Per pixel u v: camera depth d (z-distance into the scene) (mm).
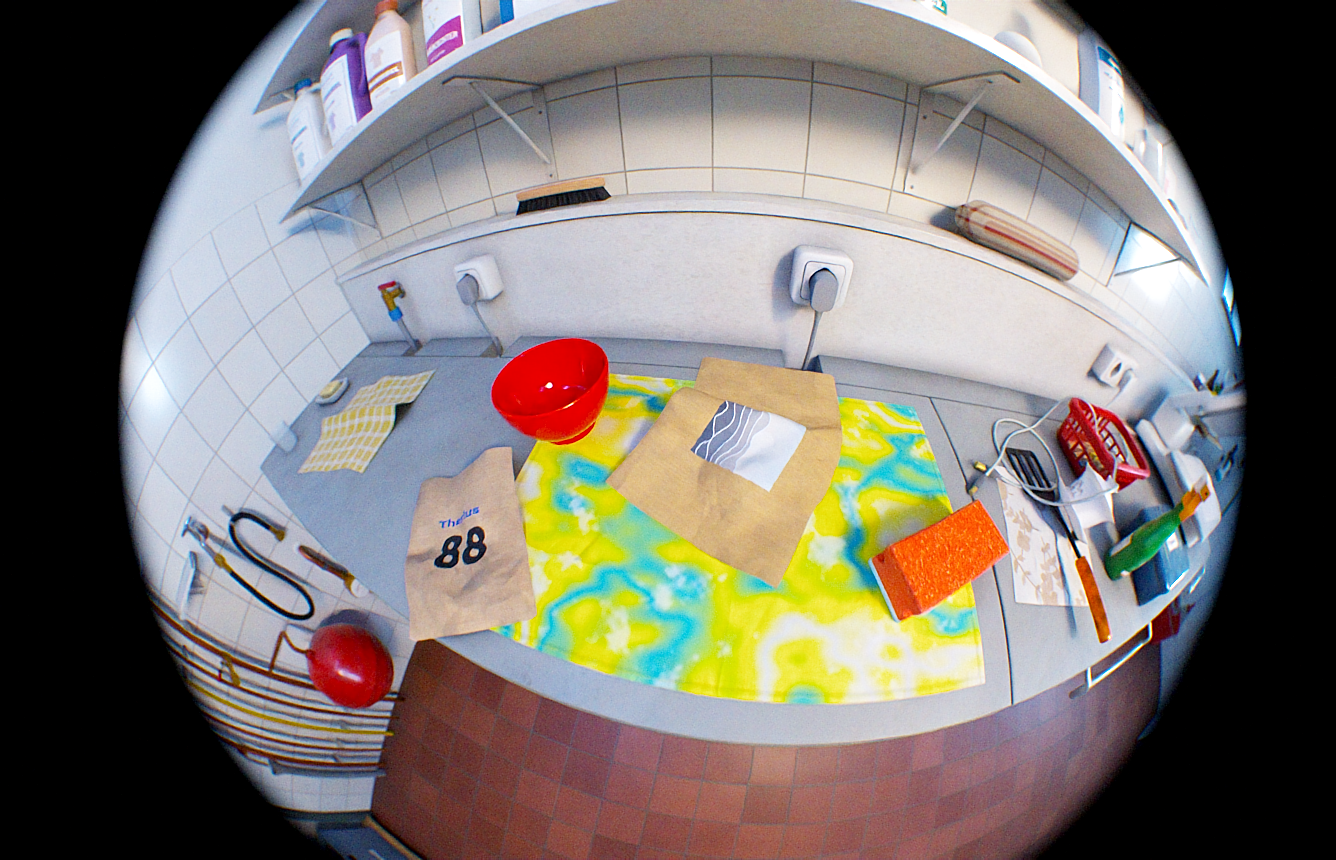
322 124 187
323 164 195
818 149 346
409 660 765
